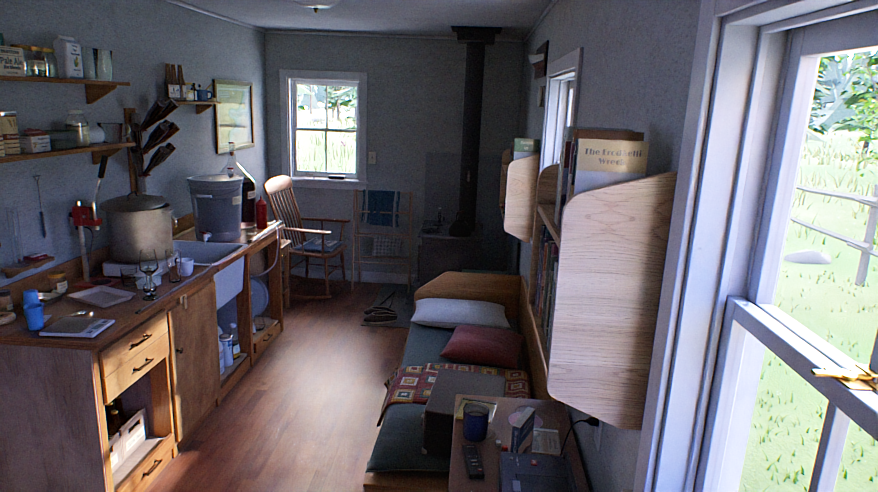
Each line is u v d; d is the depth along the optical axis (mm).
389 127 5485
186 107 3994
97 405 2290
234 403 3472
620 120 1600
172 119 3819
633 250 1155
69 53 2629
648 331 1193
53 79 2470
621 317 1190
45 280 2733
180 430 2942
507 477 1497
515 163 3470
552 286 1383
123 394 2872
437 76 5346
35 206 2660
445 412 2316
